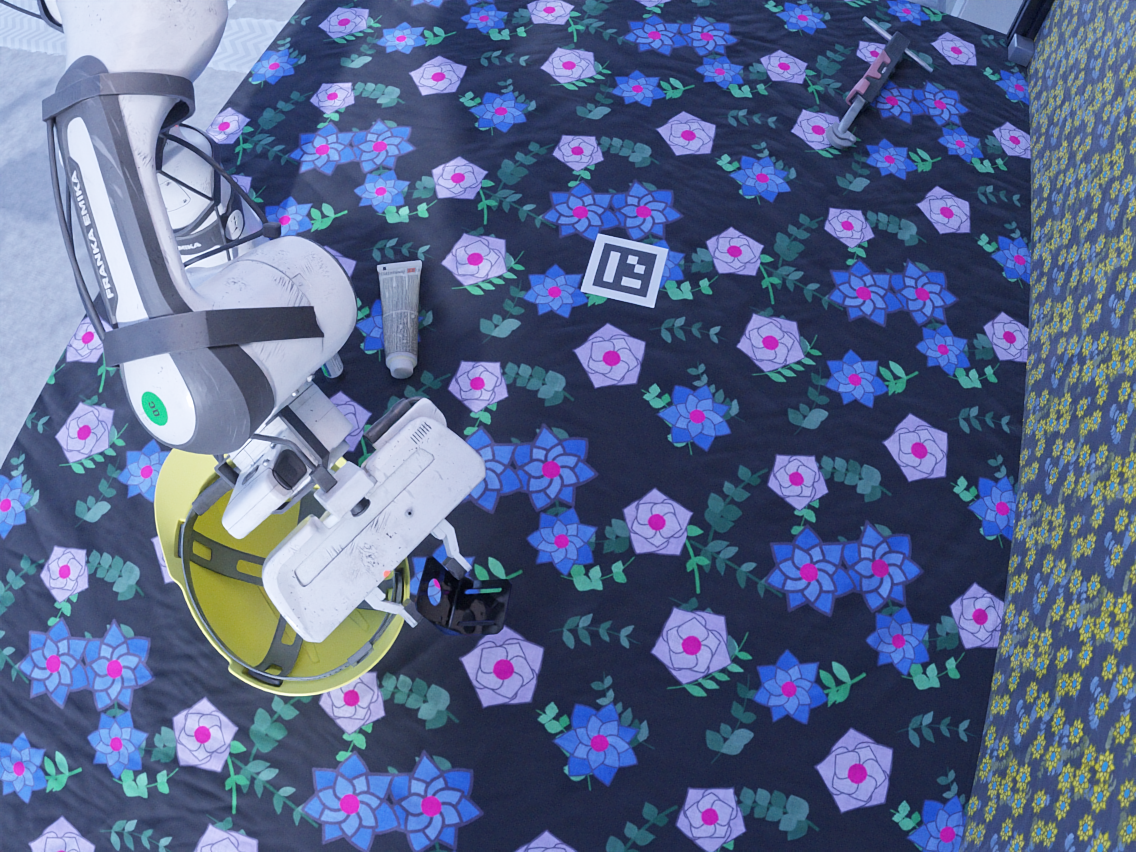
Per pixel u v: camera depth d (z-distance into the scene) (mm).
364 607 863
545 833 807
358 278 1082
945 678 879
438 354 1037
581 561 931
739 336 1058
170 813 794
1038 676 773
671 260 1105
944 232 1143
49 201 2063
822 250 1120
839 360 1047
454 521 947
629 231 1123
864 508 964
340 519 630
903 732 854
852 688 875
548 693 869
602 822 813
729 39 1299
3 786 788
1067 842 605
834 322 1071
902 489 975
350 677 746
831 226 1138
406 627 894
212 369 468
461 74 1247
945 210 1160
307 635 622
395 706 858
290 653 831
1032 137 1226
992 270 1118
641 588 920
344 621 883
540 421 1002
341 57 1264
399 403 674
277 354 513
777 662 887
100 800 793
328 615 630
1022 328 1078
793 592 920
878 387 1033
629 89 1240
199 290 506
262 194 1142
